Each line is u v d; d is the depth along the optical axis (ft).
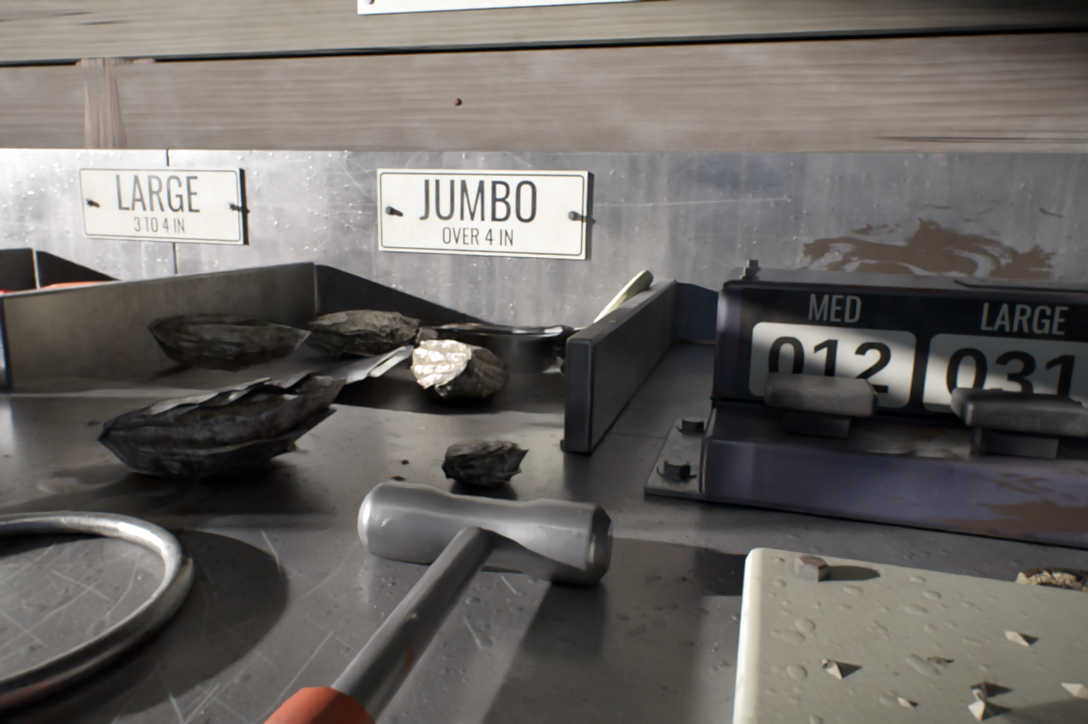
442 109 2.430
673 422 1.328
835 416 0.949
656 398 1.538
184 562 0.753
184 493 0.985
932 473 0.887
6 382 1.488
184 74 2.667
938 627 0.526
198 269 2.598
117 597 0.732
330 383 1.071
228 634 0.675
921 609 0.550
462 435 1.265
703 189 2.090
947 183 1.923
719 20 2.156
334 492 1.006
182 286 1.905
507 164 2.230
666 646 0.672
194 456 0.982
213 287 2.012
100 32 2.730
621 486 1.052
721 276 2.119
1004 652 0.498
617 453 1.191
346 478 1.058
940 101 2.042
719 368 1.100
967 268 1.944
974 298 0.991
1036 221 1.884
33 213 2.751
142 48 2.694
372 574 0.789
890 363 1.029
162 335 0.972
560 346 1.890
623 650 0.664
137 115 2.752
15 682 0.564
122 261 2.681
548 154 2.191
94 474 1.044
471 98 2.397
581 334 1.183
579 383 1.160
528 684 0.614
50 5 2.768
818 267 2.045
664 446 1.189
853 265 2.019
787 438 0.953
